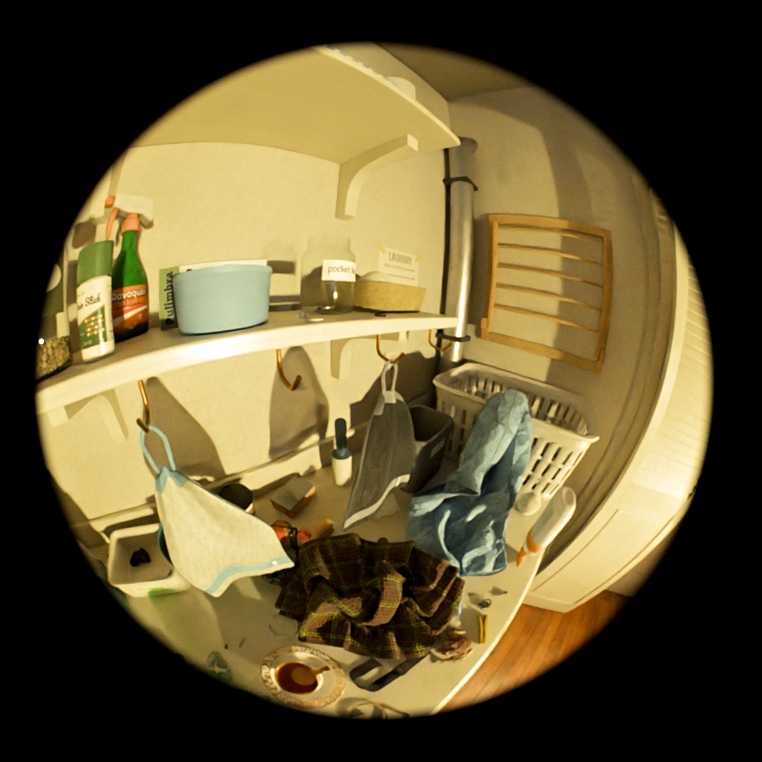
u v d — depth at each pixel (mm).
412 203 631
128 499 255
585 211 411
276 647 164
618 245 362
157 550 251
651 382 341
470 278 810
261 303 199
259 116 163
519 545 385
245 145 242
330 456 684
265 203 349
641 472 314
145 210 139
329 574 308
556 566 533
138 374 107
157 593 147
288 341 199
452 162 629
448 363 931
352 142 309
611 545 357
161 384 316
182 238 262
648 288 301
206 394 396
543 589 570
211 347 150
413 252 709
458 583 282
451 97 465
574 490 667
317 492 575
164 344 135
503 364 864
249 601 246
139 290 184
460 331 879
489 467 412
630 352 443
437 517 447
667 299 227
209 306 157
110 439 228
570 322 593
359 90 137
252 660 118
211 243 310
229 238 332
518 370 820
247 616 211
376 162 352
